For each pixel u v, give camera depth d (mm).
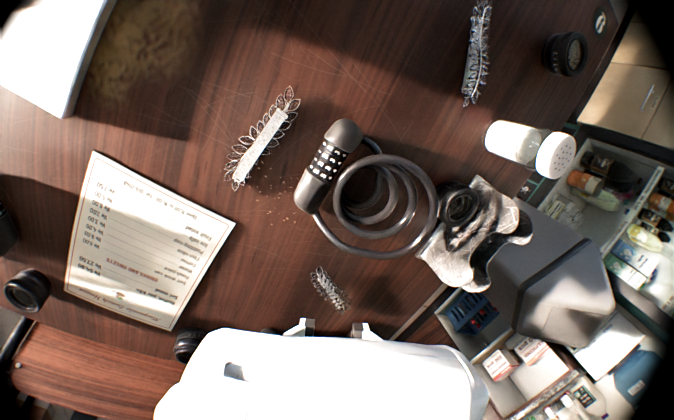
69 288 232
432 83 216
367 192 259
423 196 278
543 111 257
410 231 300
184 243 239
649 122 740
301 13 169
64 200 190
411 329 1756
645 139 747
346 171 205
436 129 240
